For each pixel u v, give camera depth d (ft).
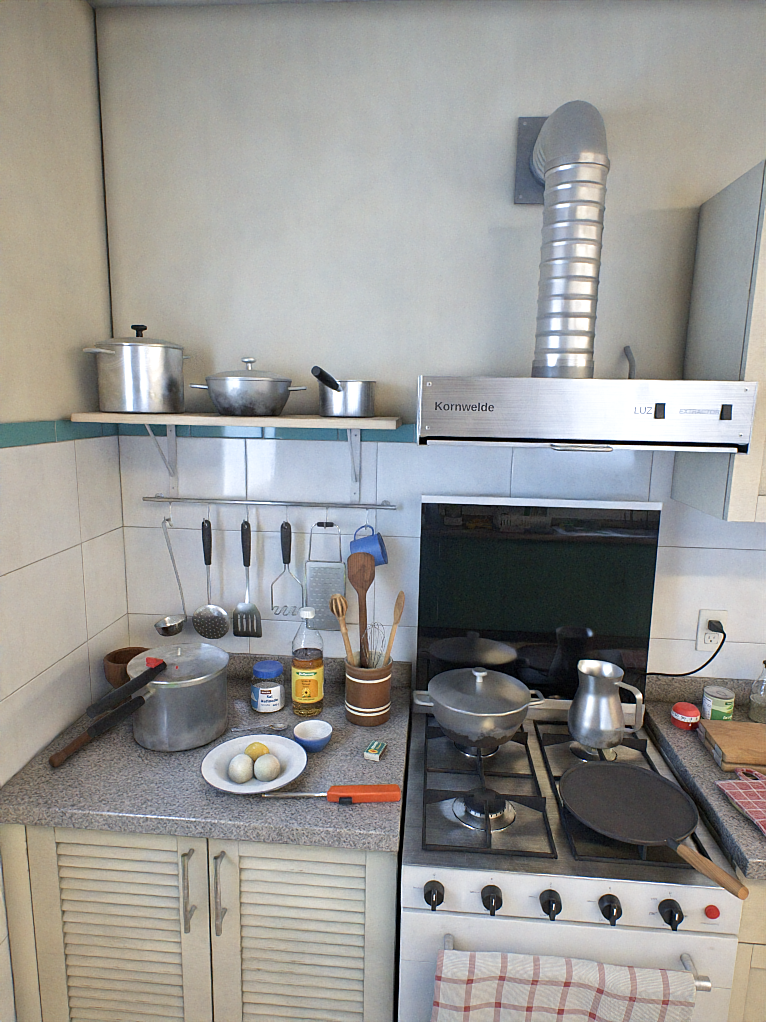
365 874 4.071
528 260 5.139
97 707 4.059
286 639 5.864
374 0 4.889
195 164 5.212
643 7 4.763
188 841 4.121
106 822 3.992
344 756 4.658
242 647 5.913
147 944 4.309
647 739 5.234
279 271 5.309
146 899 4.249
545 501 5.187
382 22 4.919
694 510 5.365
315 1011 4.304
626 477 5.360
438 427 3.883
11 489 4.251
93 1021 4.468
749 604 5.467
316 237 5.238
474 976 3.600
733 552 5.400
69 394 4.923
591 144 4.035
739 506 4.300
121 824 3.986
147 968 4.335
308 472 5.570
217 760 4.414
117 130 5.214
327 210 5.194
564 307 4.205
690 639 5.564
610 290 5.130
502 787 4.544
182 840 4.123
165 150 5.212
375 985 4.202
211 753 4.478
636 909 3.726
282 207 5.218
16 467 4.294
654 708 5.489
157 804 4.073
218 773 4.277
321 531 5.656
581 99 4.904
